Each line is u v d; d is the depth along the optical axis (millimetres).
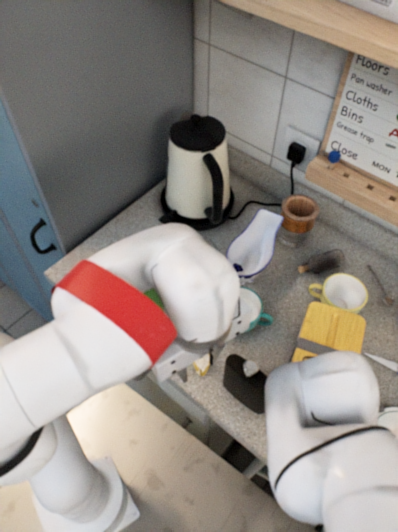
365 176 893
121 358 385
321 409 459
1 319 1907
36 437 418
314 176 923
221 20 903
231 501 813
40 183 848
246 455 1590
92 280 412
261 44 877
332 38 566
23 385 358
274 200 1100
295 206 993
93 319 389
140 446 868
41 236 1071
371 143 838
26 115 744
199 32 959
